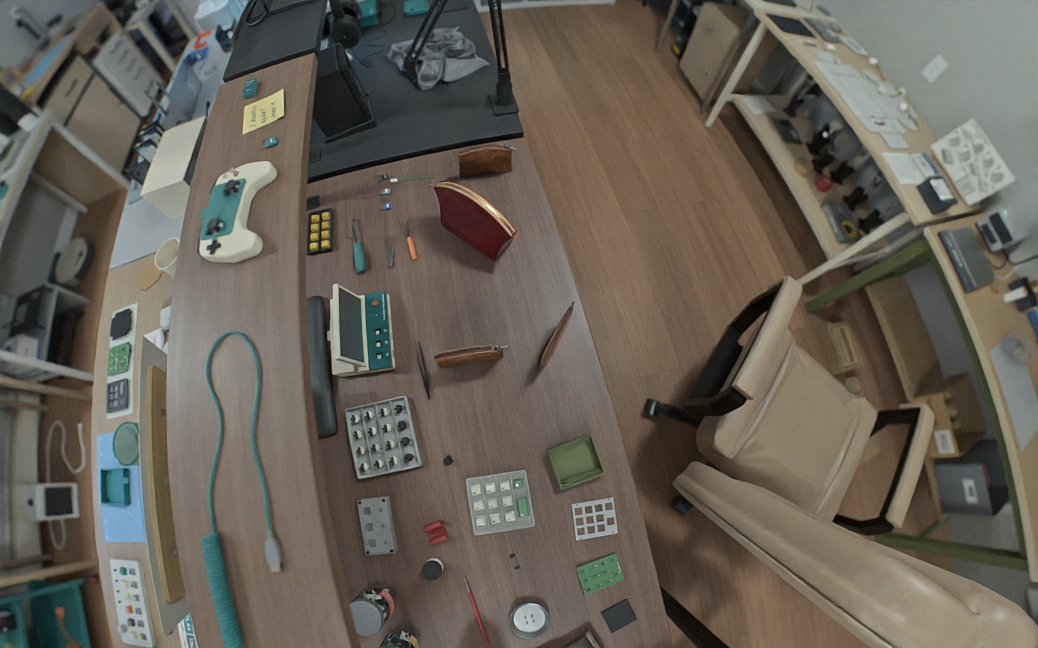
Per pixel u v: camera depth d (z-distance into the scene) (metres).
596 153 1.842
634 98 2.003
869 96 1.075
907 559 0.317
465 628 0.547
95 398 0.637
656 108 1.980
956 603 0.199
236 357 0.366
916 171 0.949
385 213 0.822
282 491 0.322
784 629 1.088
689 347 1.505
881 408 1.400
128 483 0.574
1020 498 0.574
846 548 0.329
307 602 0.285
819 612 1.099
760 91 2.021
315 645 0.270
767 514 0.511
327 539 0.313
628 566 0.587
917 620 0.210
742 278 1.618
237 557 0.295
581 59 2.122
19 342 1.073
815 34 1.215
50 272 1.496
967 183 0.890
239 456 0.331
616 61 2.127
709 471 0.803
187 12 1.482
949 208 0.903
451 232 0.803
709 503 0.688
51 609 0.869
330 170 0.867
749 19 1.363
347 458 0.647
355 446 0.651
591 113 1.945
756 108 1.668
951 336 1.165
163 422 0.435
